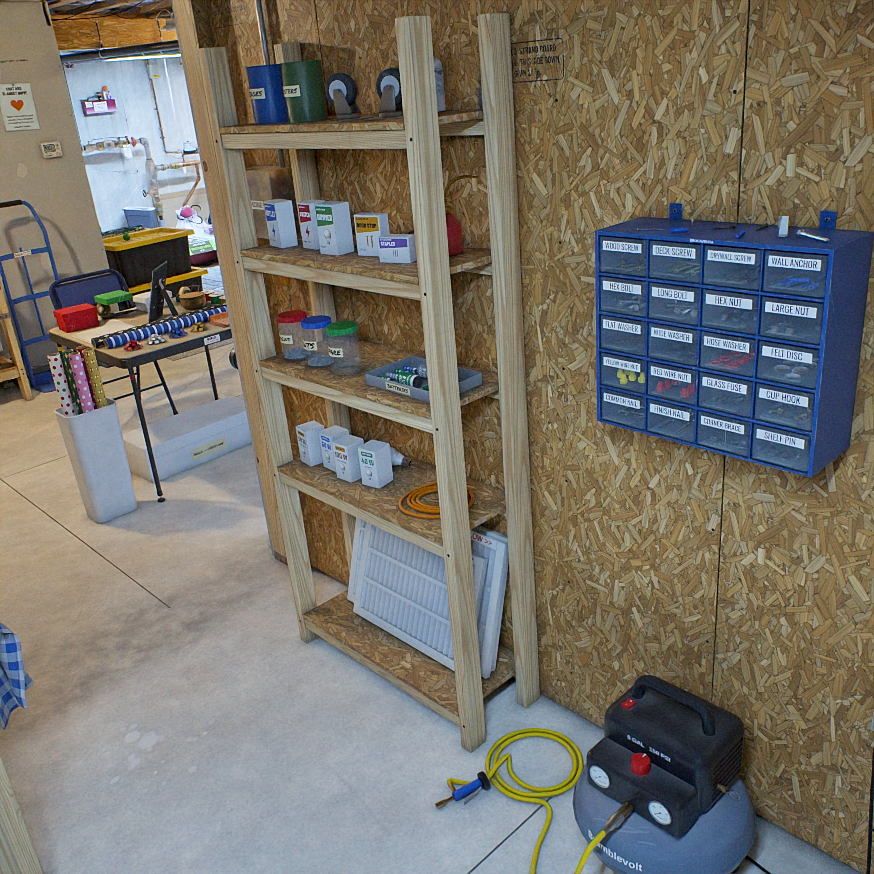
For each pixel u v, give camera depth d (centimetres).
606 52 170.1
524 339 211.8
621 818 180.1
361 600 279.2
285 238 233.6
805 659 183.6
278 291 284.9
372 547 276.1
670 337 162.4
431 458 254.9
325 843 212.7
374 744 242.7
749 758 204.1
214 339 395.1
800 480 170.5
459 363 232.0
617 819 179.6
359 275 202.4
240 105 265.6
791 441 151.5
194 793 231.5
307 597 283.7
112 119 1005.0
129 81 1008.5
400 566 267.2
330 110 235.8
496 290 203.9
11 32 541.6
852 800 186.8
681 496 193.0
